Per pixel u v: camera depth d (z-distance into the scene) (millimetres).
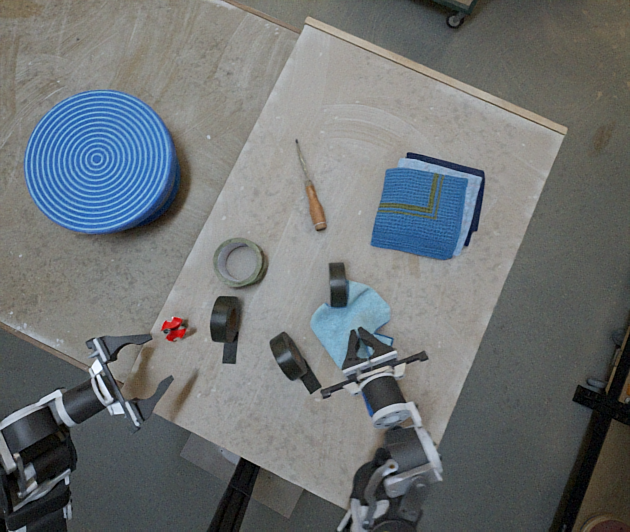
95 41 731
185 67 724
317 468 621
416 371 638
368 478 405
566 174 1628
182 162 702
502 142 684
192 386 637
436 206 620
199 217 689
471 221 644
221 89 718
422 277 656
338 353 638
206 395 635
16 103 717
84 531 1472
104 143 599
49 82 722
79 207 588
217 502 1482
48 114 607
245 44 729
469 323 647
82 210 587
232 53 727
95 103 607
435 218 617
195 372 640
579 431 1505
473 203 630
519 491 1480
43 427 446
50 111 607
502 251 661
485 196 672
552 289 1571
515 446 1500
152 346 645
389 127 689
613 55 1691
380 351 472
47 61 727
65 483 510
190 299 654
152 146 598
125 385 638
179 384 638
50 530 506
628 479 1296
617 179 1624
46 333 667
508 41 1702
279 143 686
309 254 662
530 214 668
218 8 738
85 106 607
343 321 642
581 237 1596
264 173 680
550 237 1597
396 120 690
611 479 1297
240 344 645
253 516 1475
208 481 1491
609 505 1287
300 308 651
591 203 1613
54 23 736
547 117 1659
